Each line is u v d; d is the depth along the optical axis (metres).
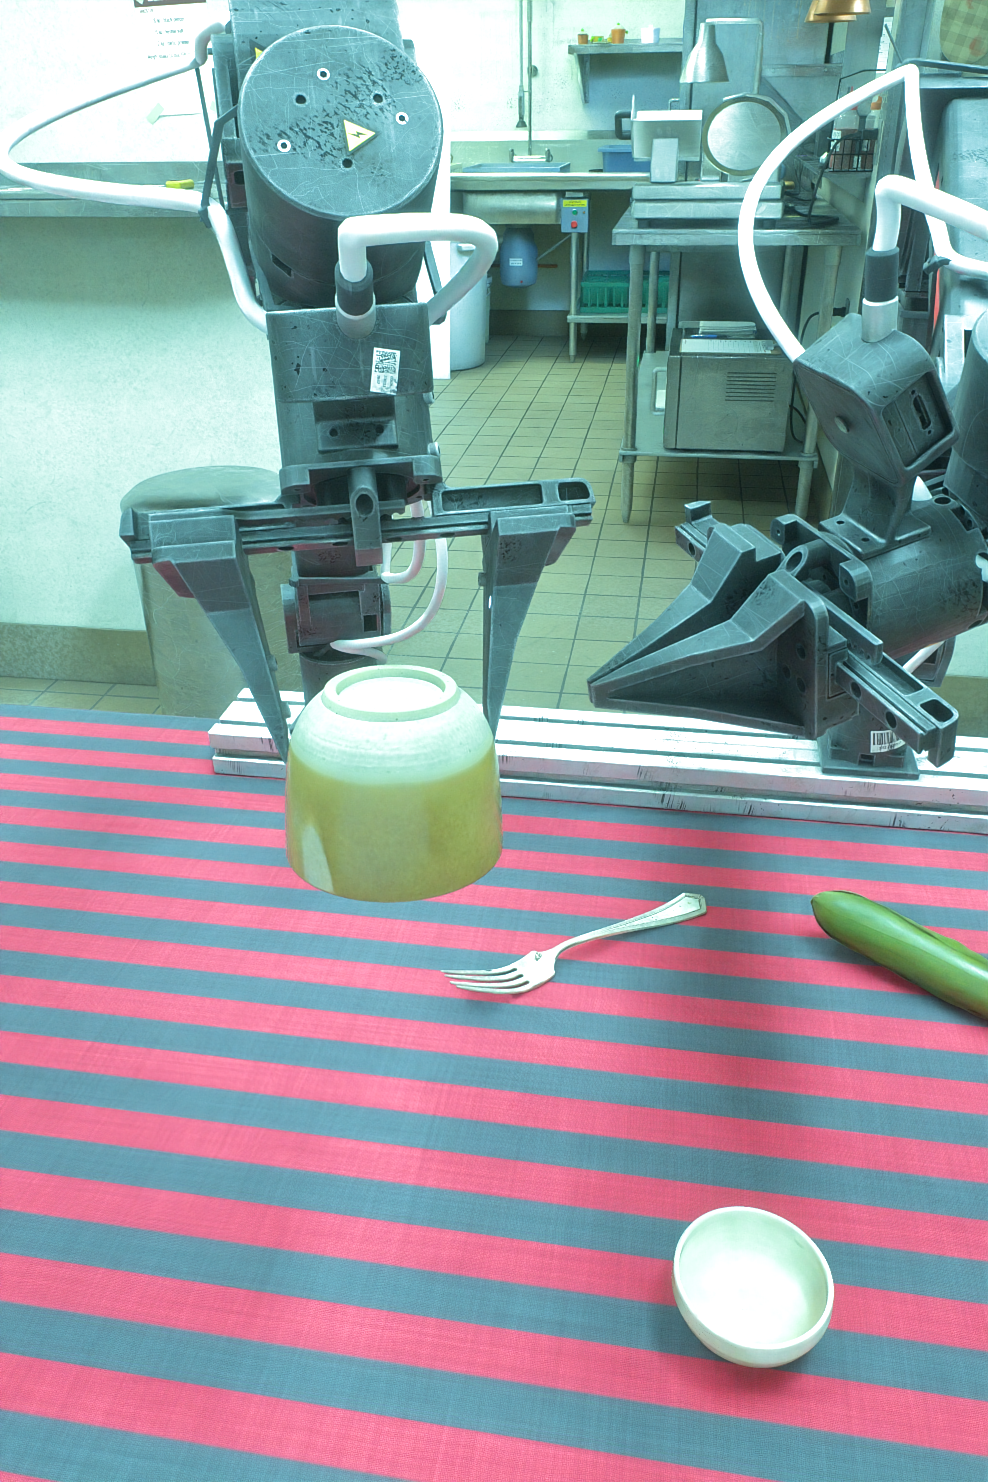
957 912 0.755
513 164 6.134
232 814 0.871
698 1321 0.470
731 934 0.739
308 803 0.375
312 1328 0.504
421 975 0.708
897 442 0.374
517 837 0.839
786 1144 0.590
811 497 4.037
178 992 0.697
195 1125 0.606
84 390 2.442
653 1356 0.491
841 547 0.406
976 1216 0.550
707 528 0.483
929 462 0.382
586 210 5.746
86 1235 0.548
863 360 0.365
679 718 0.913
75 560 2.656
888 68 3.068
